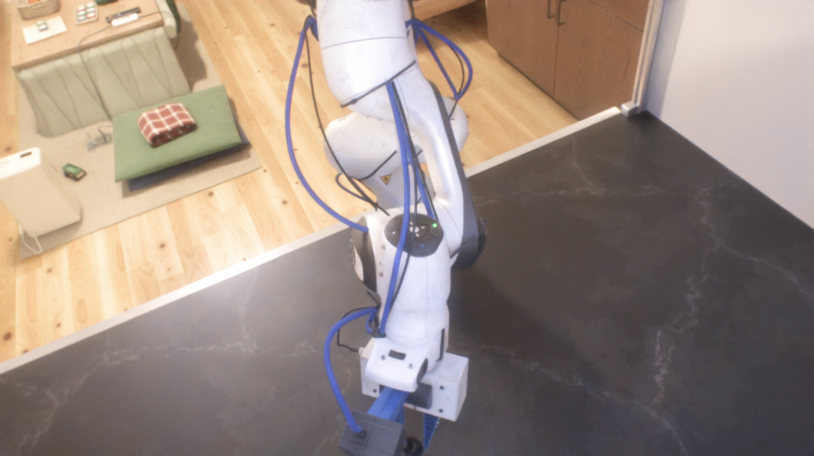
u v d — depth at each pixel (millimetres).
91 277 2502
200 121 2969
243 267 1362
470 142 2787
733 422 988
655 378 1055
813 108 1127
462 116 1038
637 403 1029
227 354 1203
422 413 1065
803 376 1026
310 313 1246
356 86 725
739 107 1281
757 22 1163
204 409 1126
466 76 3157
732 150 1345
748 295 1145
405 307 705
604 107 2483
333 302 1258
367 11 706
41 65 3038
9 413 1175
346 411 657
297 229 2541
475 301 1214
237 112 3198
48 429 1139
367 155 1026
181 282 2419
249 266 1361
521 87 3029
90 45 3073
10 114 3469
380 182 1071
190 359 1206
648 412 1016
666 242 1255
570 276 1227
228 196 2743
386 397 732
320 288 1288
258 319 1252
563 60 2621
